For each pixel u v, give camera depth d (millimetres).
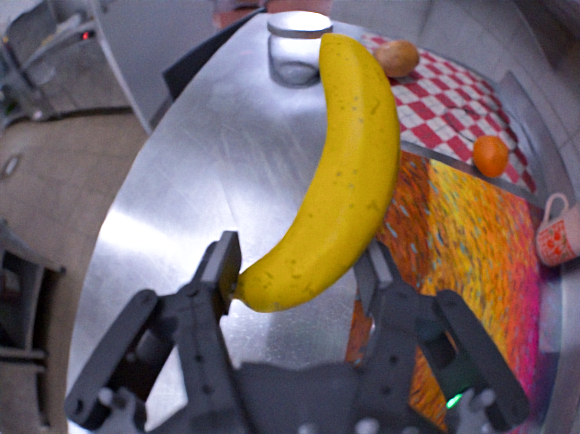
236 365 180
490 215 254
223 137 276
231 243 103
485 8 421
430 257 227
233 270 106
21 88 1025
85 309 182
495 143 239
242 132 280
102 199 1205
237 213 237
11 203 1131
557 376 153
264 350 188
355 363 184
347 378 52
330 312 204
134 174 250
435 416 159
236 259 112
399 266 222
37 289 748
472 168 284
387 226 238
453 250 231
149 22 781
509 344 186
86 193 1216
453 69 412
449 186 265
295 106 303
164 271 209
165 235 223
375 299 88
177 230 226
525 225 253
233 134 278
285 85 322
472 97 368
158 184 246
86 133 1439
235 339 190
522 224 253
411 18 1041
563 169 246
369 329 198
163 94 1174
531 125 333
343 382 51
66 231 1099
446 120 320
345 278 217
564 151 253
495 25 403
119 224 224
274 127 285
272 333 194
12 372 381
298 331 196
